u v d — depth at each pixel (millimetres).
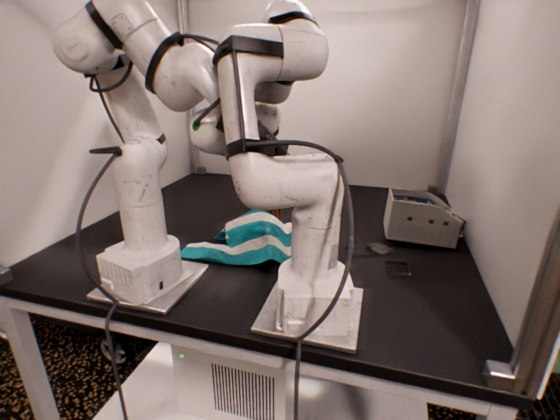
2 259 793
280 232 872
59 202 920
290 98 1346
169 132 1361
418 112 1240
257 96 695
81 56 548
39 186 861
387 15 1166
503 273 650
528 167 591
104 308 669
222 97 517
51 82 863
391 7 1155
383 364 542
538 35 609
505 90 748
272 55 511
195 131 614
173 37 568
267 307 653
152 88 596
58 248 893
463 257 853
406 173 1323
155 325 646
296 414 561
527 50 651
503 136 730
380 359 551
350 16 1196
